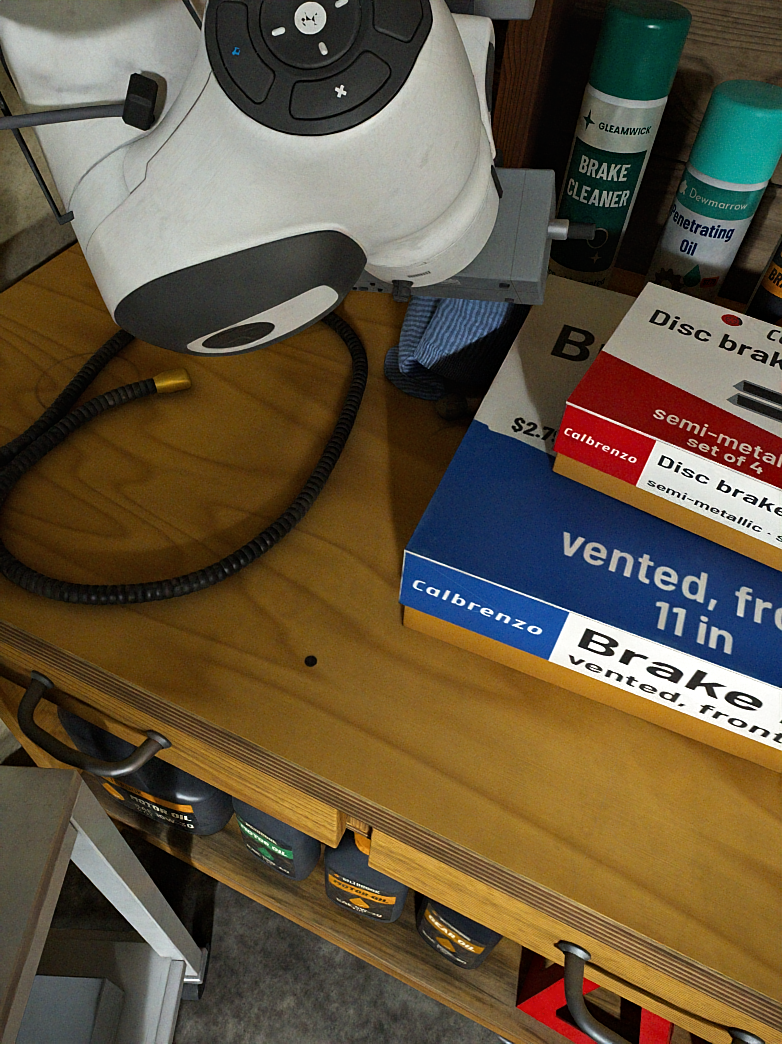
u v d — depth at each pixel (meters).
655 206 0.798
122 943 0.899
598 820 0.394
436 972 0.873
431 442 0.575
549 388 0.500
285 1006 1.051
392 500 0.533
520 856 0.380
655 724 0.432
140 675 0.433
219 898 1.135
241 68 0.230
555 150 0.802
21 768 0.516
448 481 0.439
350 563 0.495
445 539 0.410
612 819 0.395
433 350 0.572
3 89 0.687
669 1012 0.489
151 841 0.985
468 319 0.563
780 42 0.658
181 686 0.430
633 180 0.612
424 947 0.889
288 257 0.284
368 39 0.227
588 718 0.432
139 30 0.279
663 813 0.399
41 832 0.490
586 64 0.734
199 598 0.470
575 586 0.394
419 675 0.444
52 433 0.540
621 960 0.459
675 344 0.444
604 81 0.562
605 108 0.572
